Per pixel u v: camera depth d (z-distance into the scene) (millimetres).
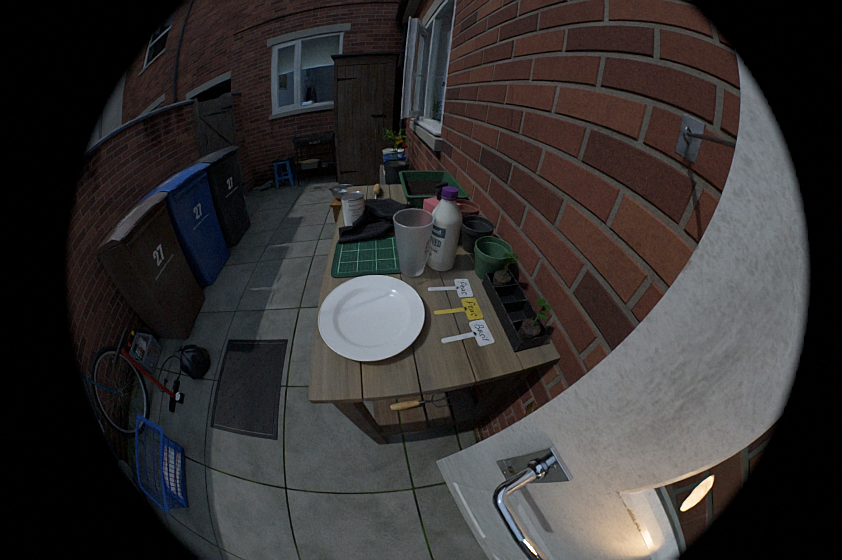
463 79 756
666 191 186
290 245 1996
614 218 286
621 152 244
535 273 521
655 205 209
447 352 422
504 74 484
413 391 358
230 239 1826
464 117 823
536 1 239
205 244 1349
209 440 615
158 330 856
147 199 630
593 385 116
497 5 370
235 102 1956
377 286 513
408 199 776
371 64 2024
